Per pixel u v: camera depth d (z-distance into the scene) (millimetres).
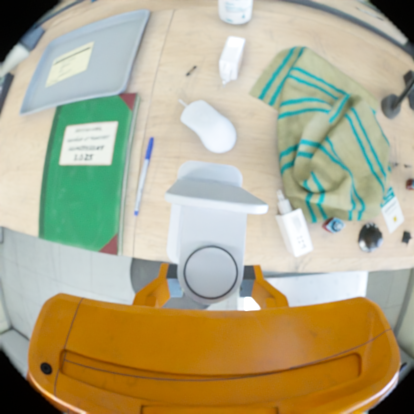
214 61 411
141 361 80
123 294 1348
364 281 563
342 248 390
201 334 96
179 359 84
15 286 1417
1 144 446
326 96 388
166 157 412
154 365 80
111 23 424
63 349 76
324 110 361
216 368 80
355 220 387
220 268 137
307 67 374
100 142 398
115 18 409
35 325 83
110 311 103
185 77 414
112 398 60
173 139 412
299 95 368
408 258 377
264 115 404
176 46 417
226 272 137
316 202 359
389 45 385
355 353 78
